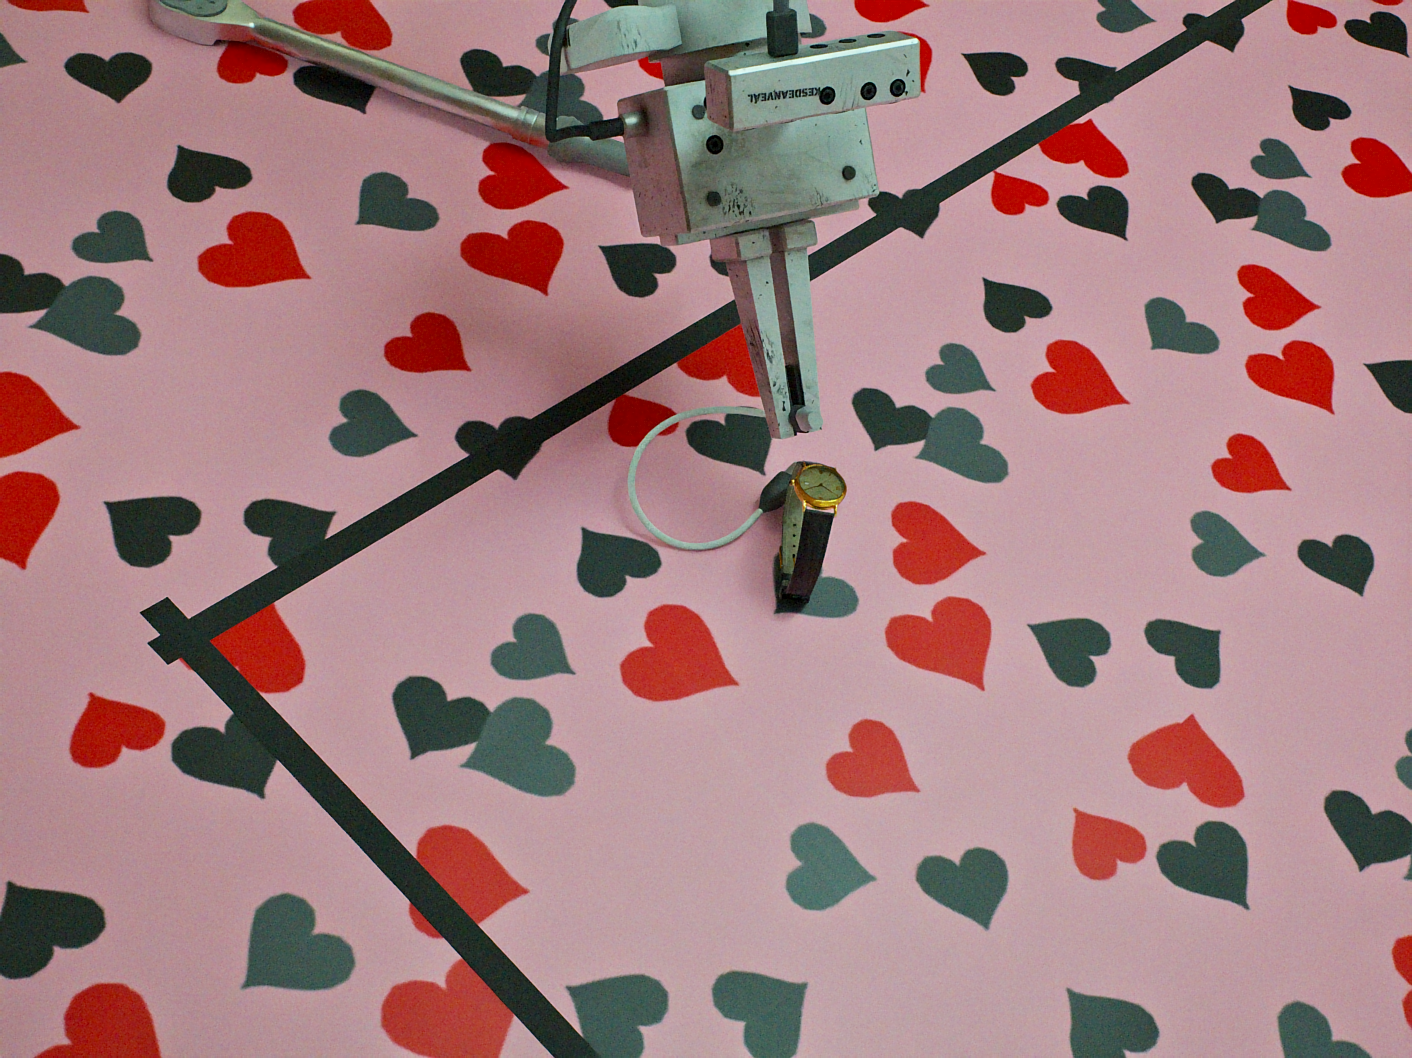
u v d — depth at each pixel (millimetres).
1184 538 1114
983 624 1048
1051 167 1280
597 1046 867
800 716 990
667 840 933
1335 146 1351
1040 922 949
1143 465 1141
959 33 1343
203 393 1034
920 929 933
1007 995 922
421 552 1002
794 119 904
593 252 1152
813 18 1321
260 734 923
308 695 940
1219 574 1103
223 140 1144
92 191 1100
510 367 1087
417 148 1173
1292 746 1042
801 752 978
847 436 1108
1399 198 1332
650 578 1022
